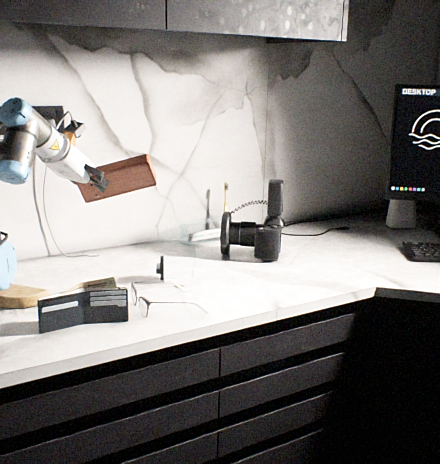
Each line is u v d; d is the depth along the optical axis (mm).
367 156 2252
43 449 1141
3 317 1272
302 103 2032
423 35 2267
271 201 1665
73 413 1158
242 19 1437
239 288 1476
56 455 1159
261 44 1892
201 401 1323
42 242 1657
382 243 1896
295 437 1554
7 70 1509
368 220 2183
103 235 1750
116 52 1648
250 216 2021
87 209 1706
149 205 1808
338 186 2207
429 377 1565
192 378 1295
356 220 2179
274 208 1669
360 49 2116
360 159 2236
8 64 1507
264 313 1337
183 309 1339
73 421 1199
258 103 1936
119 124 1700
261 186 2018
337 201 2222
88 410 1175
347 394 1584
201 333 1256
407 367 1572
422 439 1610
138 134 1738
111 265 1619
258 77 1914
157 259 1680
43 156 1272
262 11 1461
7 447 1135
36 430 1160
